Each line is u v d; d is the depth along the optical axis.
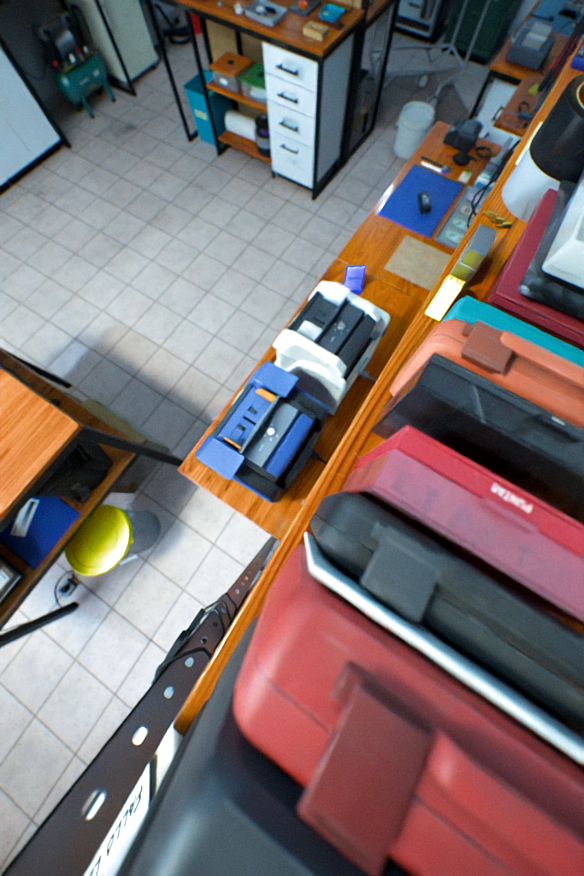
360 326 0.843
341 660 0.107
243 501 0.991
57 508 1.194
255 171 2.551
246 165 2.572
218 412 1.899
